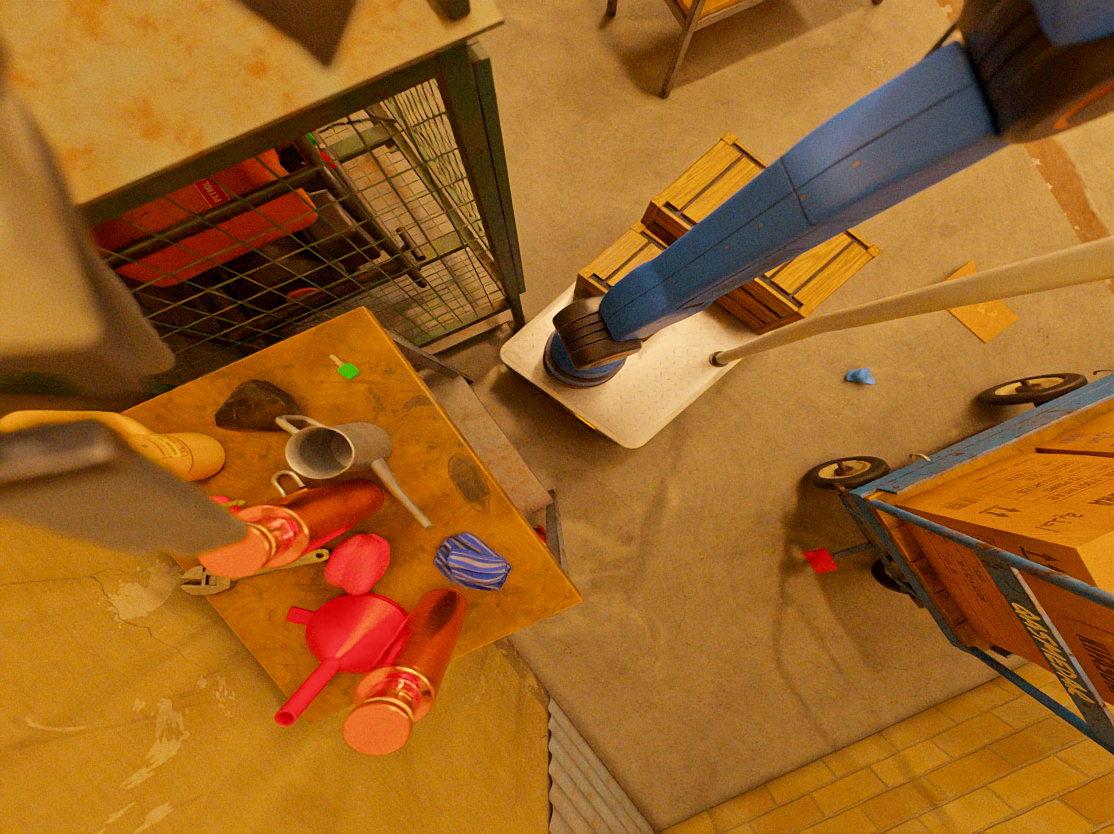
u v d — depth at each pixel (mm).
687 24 1042
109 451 77
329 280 788
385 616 527
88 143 292
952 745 1286
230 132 295
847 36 1288
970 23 226
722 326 1052
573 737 1302
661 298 500
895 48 1295
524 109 1267
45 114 290
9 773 336
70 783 361
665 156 1289
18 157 75
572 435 1327
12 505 79
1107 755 1113
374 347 529
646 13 1263
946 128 253
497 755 913
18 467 70
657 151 1287
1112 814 1008
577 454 1331
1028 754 1186
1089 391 984
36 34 287
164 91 292
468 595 551
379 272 788
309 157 541
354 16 88
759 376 1337
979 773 1192
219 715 493
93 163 293
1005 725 1277
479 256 994
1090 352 1371
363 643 497
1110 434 882
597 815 1106
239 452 531
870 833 1168
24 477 72
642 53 1270
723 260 406
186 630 520
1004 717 1298
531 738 1085
